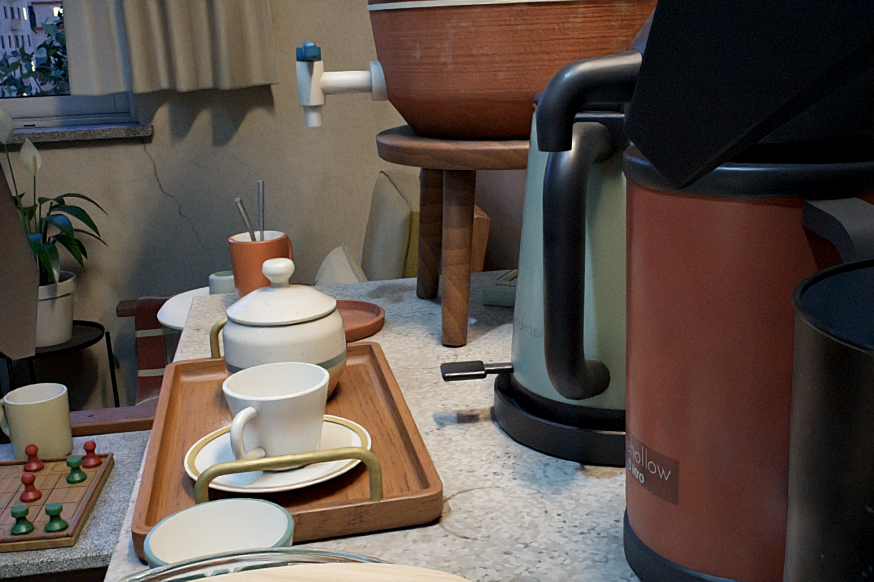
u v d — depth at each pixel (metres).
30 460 1.299
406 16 0.776
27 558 1.109
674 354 0.430
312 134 2.293
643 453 0.460
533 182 0.623
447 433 0.659
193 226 2.295
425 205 0.950
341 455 0.516
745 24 0.094
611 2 0.757
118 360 2.340
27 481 1.210
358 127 2.309
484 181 1.912
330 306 0.696
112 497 1.249
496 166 0.771
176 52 2.051
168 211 2.277
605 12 0.757
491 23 0.745
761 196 0.392
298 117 2.278
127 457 1.366
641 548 0.472
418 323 0.905
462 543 0.519
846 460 0.204
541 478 0.589
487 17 0.744
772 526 0.428
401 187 1.793
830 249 0.397
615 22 0.765
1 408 1.386
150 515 0.539
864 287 0.259
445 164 0.785
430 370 0.781
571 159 0.525
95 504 1.232
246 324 0.675
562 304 0.535
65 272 2.151
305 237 2.350
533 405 0.637
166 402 0.680
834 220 0.370
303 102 0.839
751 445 0.420
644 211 0.431
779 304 0.402
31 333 0.070
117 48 2.118
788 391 0.412
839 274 0.253
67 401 1.370
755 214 0.395
